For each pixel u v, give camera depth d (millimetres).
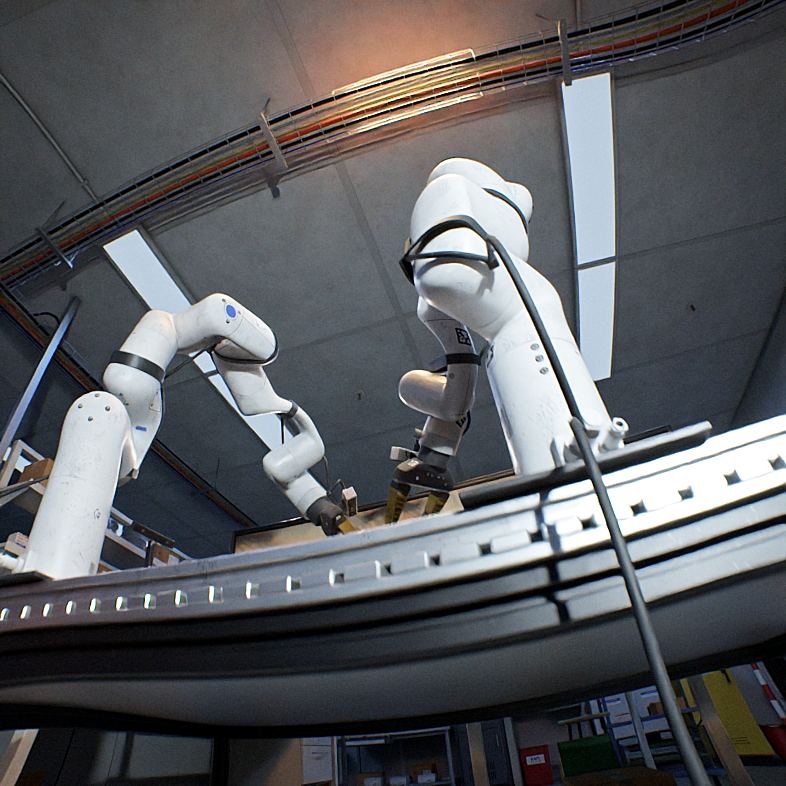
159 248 2581
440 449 915
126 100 1932
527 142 2289
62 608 366
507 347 450
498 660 565
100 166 2156
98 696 769
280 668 293
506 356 447
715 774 2821
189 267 2705
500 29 1852
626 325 3336
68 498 534
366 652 284
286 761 2432
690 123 2191
